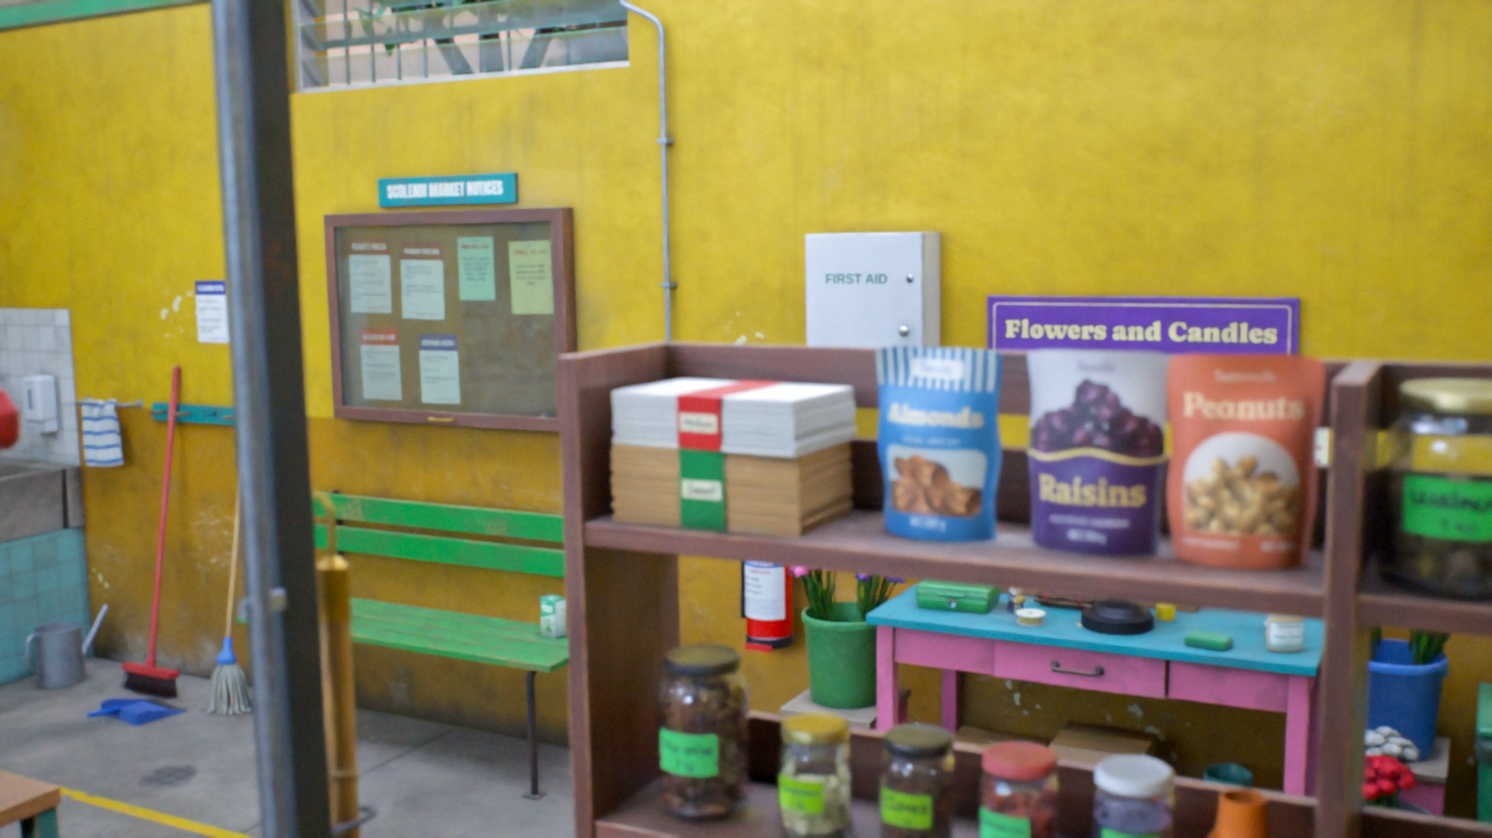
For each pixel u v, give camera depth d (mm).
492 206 4861
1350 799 1103
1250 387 1150
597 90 4610
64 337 5971
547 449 4877
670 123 4500
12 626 5795
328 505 1143
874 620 3714
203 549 5740
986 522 1260
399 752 4959
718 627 4644
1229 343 3774
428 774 4752
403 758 4901
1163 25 3768
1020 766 1243
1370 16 3533
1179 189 3801
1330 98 3600
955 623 3624
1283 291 3710
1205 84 3737
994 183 4036
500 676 5096
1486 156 3451
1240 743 3903
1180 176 3796
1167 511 1276
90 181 5793
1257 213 3716
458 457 5063
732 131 4401
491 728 5146
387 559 5280
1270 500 1133
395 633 4816
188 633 5845
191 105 5472
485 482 5020
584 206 4687
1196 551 1164
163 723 5285
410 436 5156
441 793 4588
